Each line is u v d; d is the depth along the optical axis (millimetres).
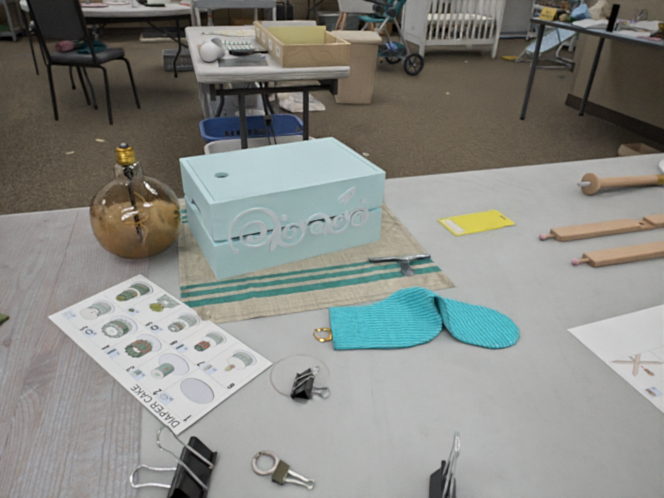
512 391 550
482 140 3552
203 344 600
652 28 3164
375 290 705
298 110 4031
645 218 897
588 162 1159
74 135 3440
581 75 4217
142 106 4083
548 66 5914
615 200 983
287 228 727
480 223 882
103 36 7011
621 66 3826
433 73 5430
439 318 638
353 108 4179
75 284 699
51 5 3254
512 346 613
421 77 5247
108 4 3781
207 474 450
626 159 1181
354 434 497
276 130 3074
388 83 4980
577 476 463
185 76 5034
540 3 7719
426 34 6525
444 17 5875
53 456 466
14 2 6586
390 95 4576
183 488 418
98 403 521
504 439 496
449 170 3054
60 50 3569
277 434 495
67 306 657
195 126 3671
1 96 4241
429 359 590
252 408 522
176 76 4966
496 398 541
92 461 462
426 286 716
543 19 3599
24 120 3697
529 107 4335
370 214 788
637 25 3263
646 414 527
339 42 2088
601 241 842
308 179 732
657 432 507
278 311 659
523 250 810
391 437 495
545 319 659
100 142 3333
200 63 2009
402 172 3009
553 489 451
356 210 772
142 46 6415
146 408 518
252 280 717
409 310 663
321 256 778
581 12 3426
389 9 4994
